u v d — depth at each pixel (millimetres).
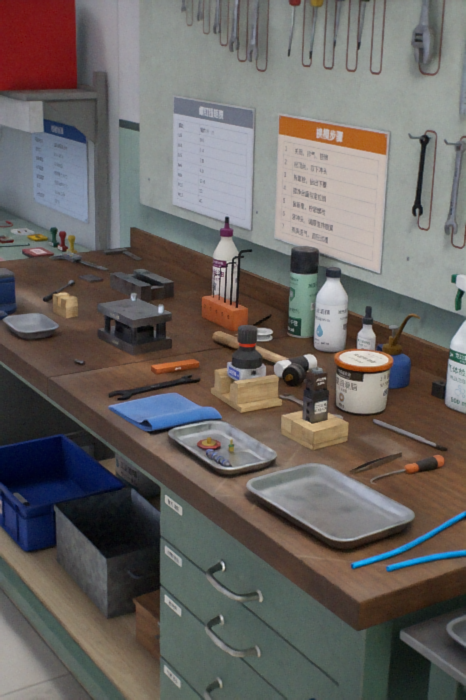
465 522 1628
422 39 2094
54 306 2635
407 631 1434
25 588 2712
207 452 1826
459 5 2034
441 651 1392
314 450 1875
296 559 1516
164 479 1824
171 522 1937
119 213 3427
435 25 2094
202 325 2571
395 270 2298
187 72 2889
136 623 2460
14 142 4075
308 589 1501
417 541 1553
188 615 1935
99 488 3086
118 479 2987
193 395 2119
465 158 2078
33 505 2824
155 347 2374
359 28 2281
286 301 2684
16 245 3643
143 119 3131
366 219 2348
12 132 4077
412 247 2242
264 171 2654
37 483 3234
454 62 2066
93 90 3360
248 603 1748
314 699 1504
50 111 3757
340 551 1534
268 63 2574
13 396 3524
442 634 1429
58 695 2597
